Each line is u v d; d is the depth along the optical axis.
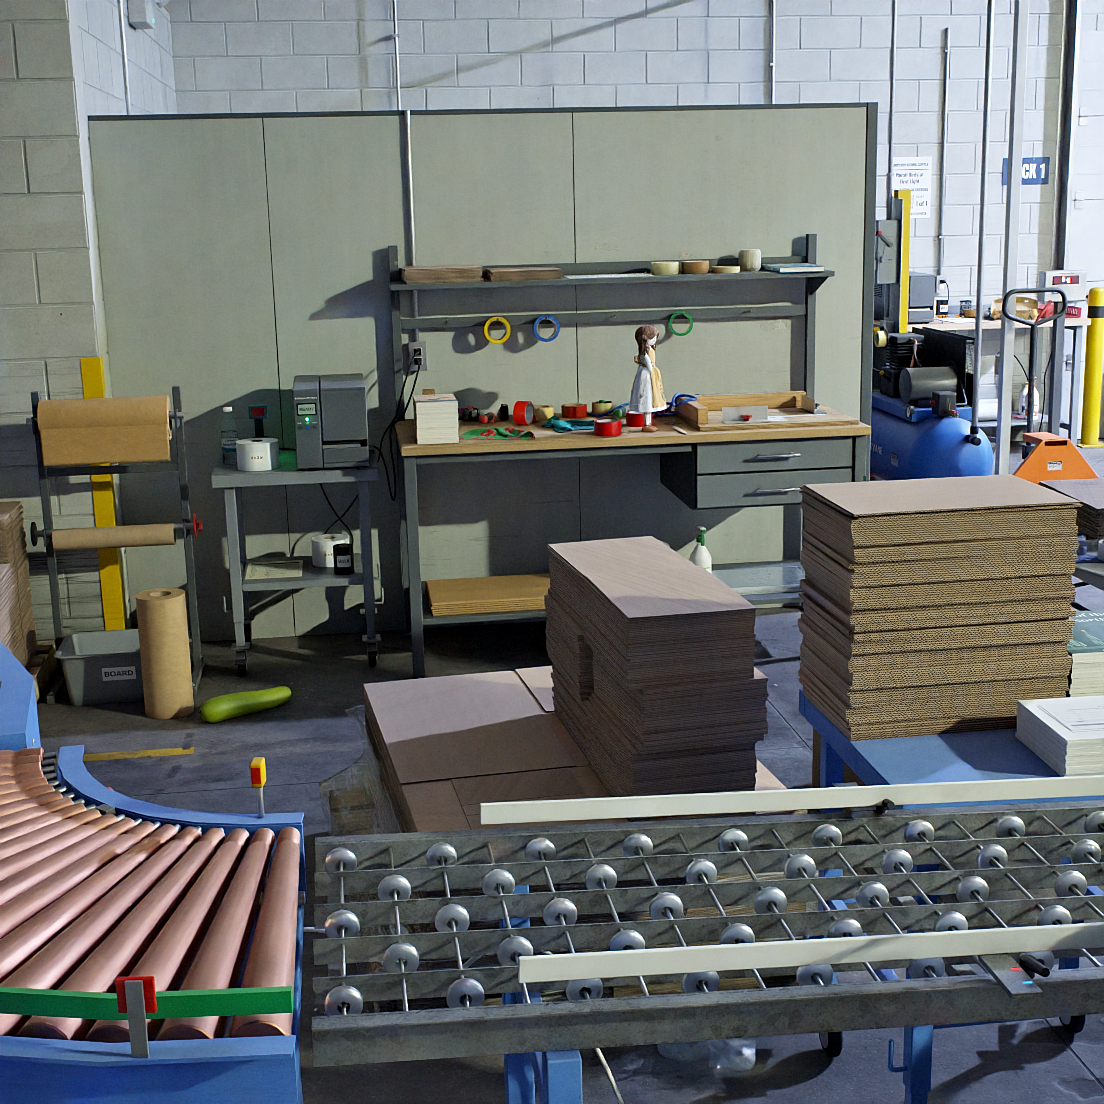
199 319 6.225
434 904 2.198
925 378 8.267
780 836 2.477
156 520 6.378
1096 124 10.472
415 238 6.273
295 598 6.531
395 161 6.195
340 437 5.817
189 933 2.077
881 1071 3.268
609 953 1.919
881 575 2.844
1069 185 10.510
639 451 5.871
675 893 2.247
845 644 2.899
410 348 6.317
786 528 6.765
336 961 2.083
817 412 6.169
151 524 5.882
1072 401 10.283
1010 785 2.500
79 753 2.753
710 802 2.433
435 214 6.263
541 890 3.422
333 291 6.274
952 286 10.661
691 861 2.355
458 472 6.509
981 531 2.851
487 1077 3.281
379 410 6.406
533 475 6.556
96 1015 1.816
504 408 6.295
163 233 6.133
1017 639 2.909
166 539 5.862
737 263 6.444
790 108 6.363
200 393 6.290
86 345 5.946
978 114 10.423
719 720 3.422
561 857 2.432
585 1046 1.928
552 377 6.475
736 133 6.358
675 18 10.015
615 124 6.283
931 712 2.923
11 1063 1.830
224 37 9.662
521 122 6.230
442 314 6.355
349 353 6.337
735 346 6.554
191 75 9.680
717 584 3.590
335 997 1.917
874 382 10.423
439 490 6.515
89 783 2.612
